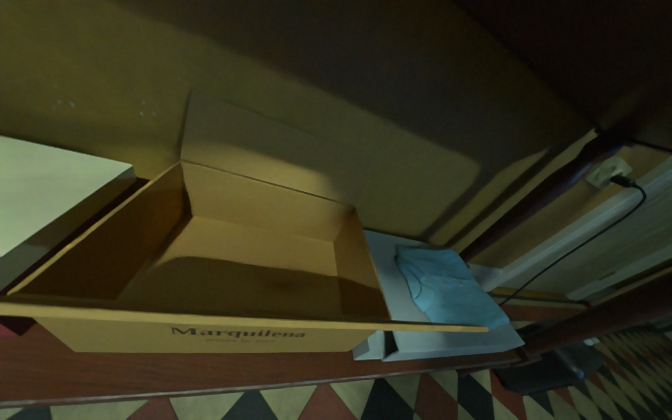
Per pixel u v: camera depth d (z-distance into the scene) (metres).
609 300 0.330
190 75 0.270
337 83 0.300
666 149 0.314
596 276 1.036
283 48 0.264
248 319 0.081
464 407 0.462
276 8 0.239
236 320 0.079
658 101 0.213
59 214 0.190
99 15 0.222
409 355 0.288
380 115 0.339
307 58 0.275
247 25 0.245
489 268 0.775
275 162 0.329
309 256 0.392
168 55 0.253
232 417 0.313
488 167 0.446
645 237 0.802
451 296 0.387
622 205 0.589
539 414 0.521
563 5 0.163
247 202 0.353
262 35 0.253
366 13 0.252
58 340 0.186
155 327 0.167
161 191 0.262
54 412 0.252
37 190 0.198
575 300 1.204
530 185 0.503
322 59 0.278
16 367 0.165
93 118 0.287
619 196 0.570
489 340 0.345
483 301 0.407
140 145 0.320
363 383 0.422
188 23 0.237
